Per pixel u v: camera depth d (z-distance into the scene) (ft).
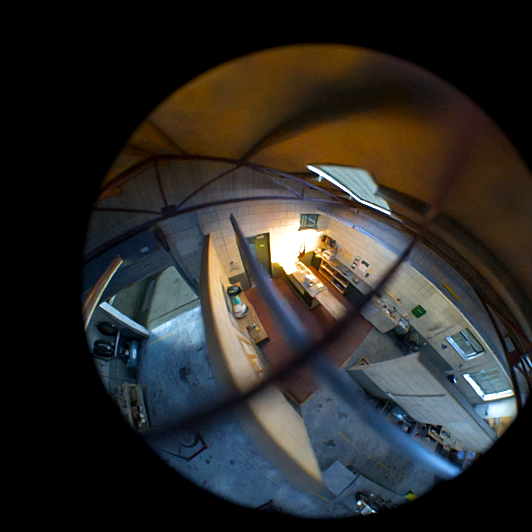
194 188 3.430
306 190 8.942
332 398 6.734
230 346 2.956
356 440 4.030
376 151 1.313
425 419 2.836
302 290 11.767
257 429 1.161
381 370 4.996
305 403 6.155
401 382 4.022
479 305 4.311
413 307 9.653
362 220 10.719
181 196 3.112
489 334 3.430
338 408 6.137
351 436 4.322
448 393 1.940
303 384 6.276
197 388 4.186
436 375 2.500
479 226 1.015
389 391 4.981
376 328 12.527
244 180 5.284
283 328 1.970
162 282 8.539
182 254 5.078
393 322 10.164
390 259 10.136
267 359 8.060
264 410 1.916
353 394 1.236
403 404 4.219
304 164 3.596
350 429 4.794
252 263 2.749
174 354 4.872
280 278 15.002
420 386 3.111
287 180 7.209
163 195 1.464
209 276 3.799
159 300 6.990
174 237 4.065
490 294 2.240
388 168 1.705
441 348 7.639
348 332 0.981
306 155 2.602
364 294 1.382
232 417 0.325
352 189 6.246
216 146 1.804
